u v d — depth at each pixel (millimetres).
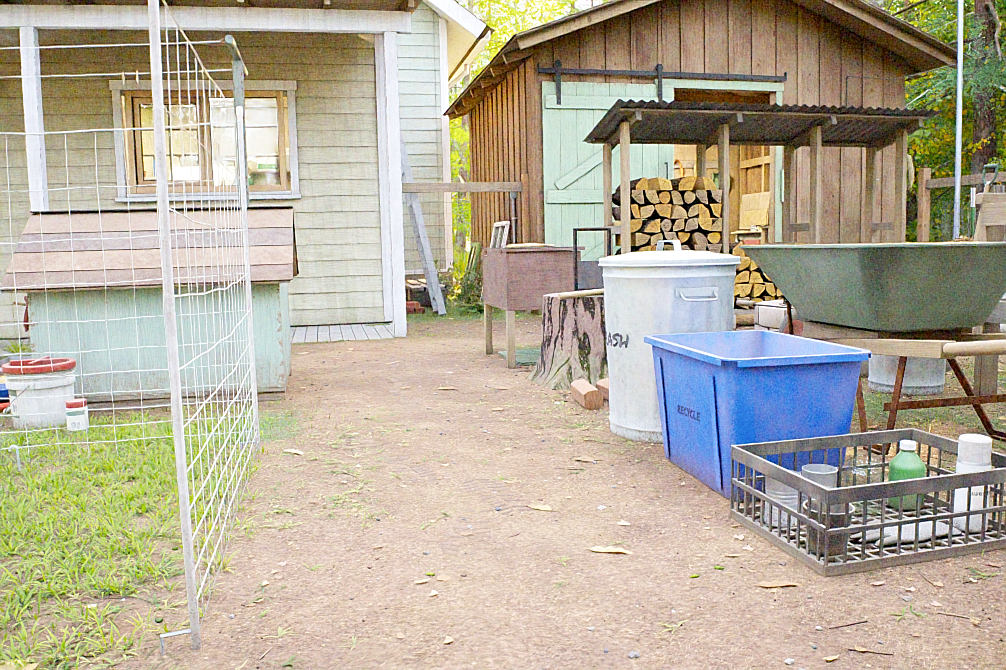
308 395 3512
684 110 5407
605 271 2616
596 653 1230
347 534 1779
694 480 2122
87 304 3196
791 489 1712
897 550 1517
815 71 7499
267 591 1482
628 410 2576
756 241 10247
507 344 4150
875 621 1299
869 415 2818
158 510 1934
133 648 1266
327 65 6561
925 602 1359
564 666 1194
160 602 1438
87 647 1258
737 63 7322
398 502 1999
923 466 1793
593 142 5886
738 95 10265
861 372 3614
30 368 2857
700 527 1769
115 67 6213
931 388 3163
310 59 6521
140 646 1273
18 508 1933
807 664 1174
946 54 7283
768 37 7361
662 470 2224
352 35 6576
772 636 1264
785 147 6170
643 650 1235
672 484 2092
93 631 1325
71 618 1370
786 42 7405
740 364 1827
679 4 7144
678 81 7196
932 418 2749
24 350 5099
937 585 1424
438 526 1819
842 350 2006
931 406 2340
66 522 1859
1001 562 1512
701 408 2032
